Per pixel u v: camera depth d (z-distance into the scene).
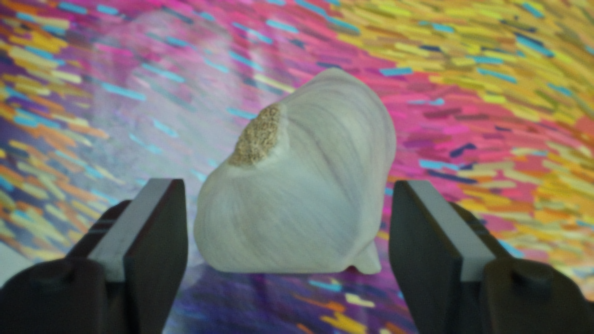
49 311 0.053
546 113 0.180
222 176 0.132
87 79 0.173
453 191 0.171
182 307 0.157
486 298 0.058
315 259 0.116
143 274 0.072
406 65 0.181
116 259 0.067
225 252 0.117
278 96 0.175
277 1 0.184
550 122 0.179
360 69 0.180
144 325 0.073
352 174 0.119
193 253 0.161
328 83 0.126
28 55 0.173
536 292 0.059
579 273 0.167
